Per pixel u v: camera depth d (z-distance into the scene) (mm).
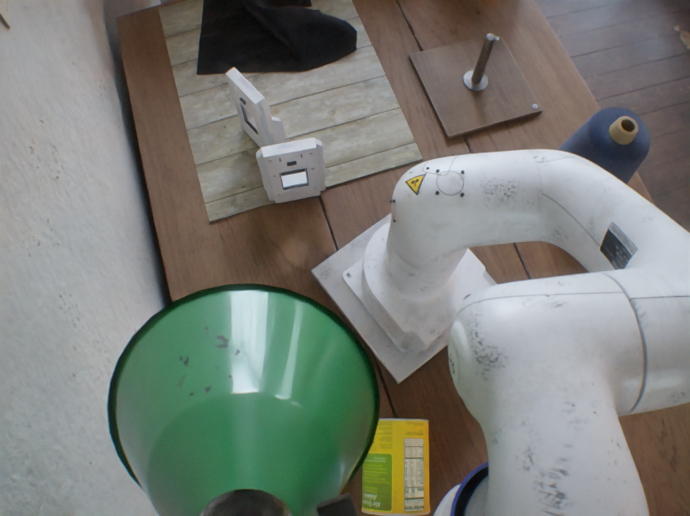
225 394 255
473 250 720
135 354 307
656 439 633
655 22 1959
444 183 420
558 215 418
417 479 558
